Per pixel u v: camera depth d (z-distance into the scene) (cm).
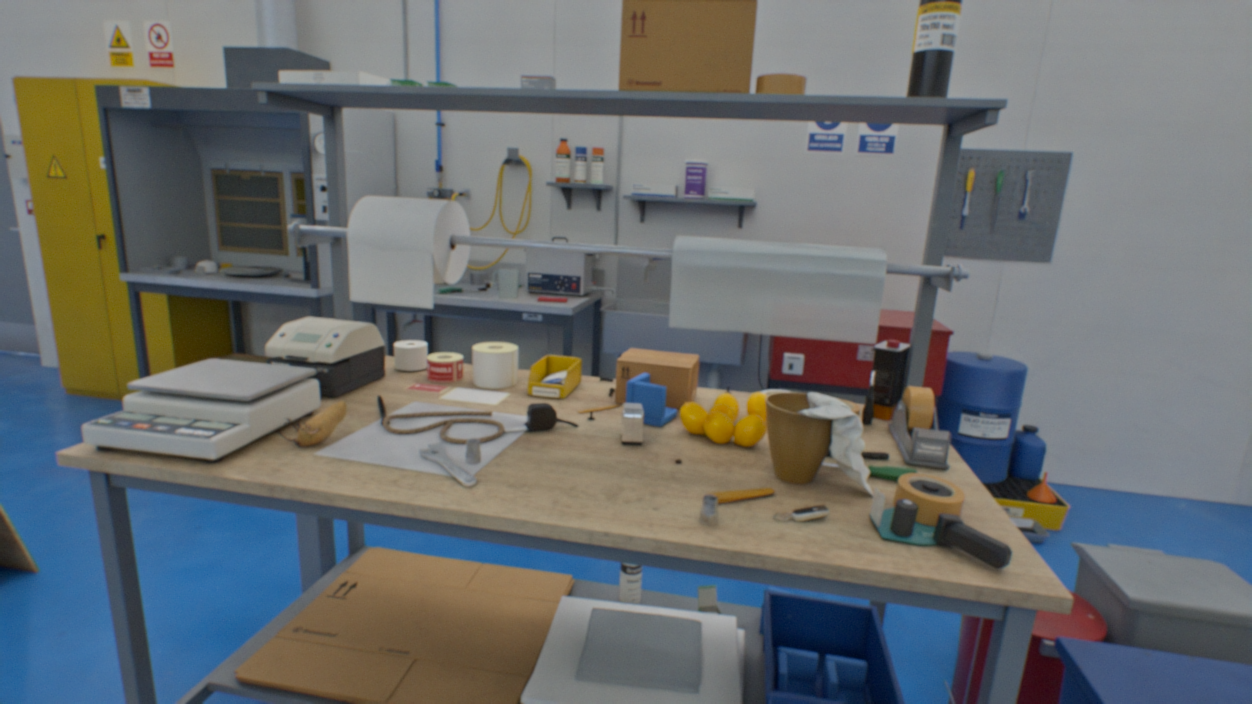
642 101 146.5
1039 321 344.1
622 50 146.2
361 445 135.3
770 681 144.9
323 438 134.0
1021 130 326.0
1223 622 153.6
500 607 187.8
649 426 156.1
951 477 135.0
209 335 422.1
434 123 382.5
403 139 388.3
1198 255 323.5
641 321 339.2
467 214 391.1
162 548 254.1
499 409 162.7
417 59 375.9
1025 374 315.2
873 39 329.4
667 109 157.3
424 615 182.6
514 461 131.8
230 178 394.7
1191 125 312.0
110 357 407.0
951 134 155.9
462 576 201.9
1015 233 335.6
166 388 132.3
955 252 343.1
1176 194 319.5
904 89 331.8
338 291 198.6
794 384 311.6
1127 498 346.4
